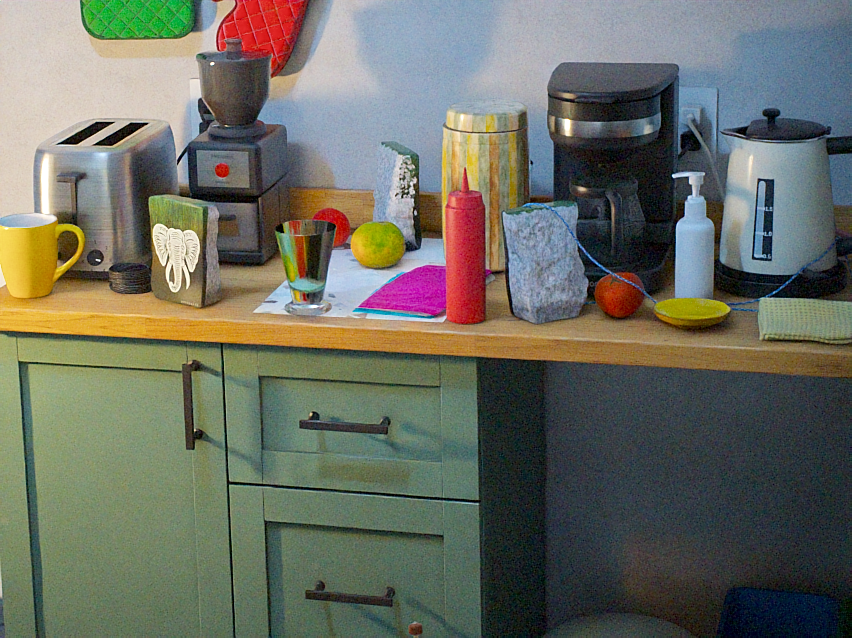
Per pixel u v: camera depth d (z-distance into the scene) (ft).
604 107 9.819
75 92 11.818
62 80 11.824
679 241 9.844
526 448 10.960
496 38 11.067
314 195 11.434
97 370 10.320
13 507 10.605
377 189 11.066
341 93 11.378
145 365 10.211
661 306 9.693
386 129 11.354
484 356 9.619
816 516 11.191
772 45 10.679
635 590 11.575
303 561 10.247
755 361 9.269
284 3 11.187
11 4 11.802
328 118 11.432
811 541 11.231
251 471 10.183
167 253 10.190
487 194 10.366
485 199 10.373
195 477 10.276
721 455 11.258
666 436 11.318
